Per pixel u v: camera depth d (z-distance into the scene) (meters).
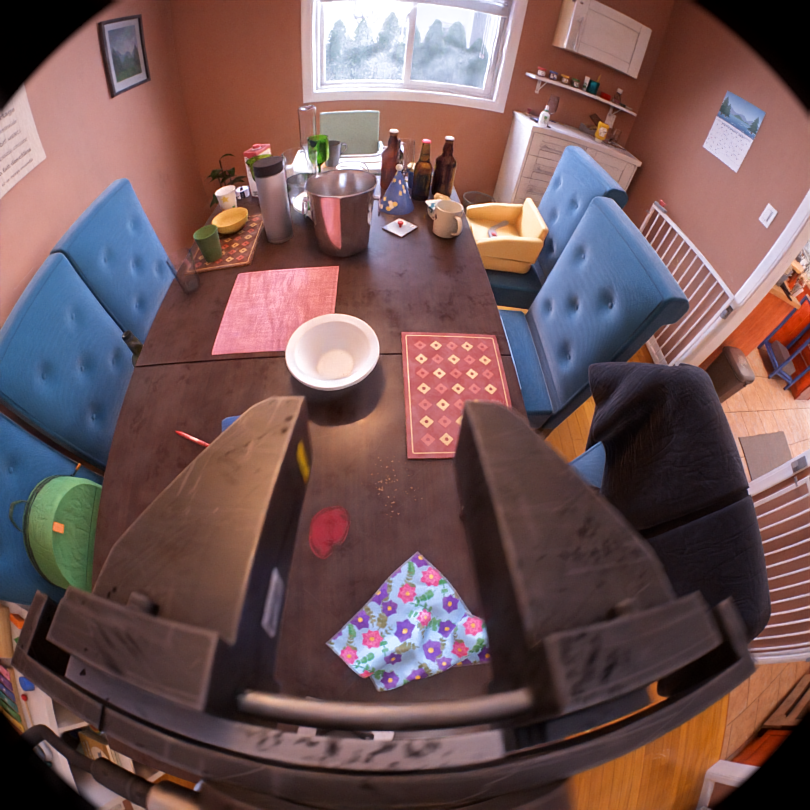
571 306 0.935
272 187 0.731
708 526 0.362
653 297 0.614
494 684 0.056
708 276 1.226
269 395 0.661
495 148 1.814
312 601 0.491
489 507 0.074
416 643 0.448
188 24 0.734
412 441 0.633
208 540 0.057
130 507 0.520
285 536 0.078
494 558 0.068
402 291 0.822
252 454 0.078
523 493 0.073
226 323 0.741
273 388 0.669
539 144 1.486
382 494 0.588
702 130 0.930
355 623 0.479
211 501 0.065
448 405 0.674
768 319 1.215
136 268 0.925
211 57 1.008
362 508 0.573
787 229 0.665
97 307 0.741
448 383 0.698
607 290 0.758
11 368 0.425
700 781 0.517
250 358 0.702
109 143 0.798
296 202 0.905
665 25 0.641
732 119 0.688
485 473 0.079
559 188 1.124
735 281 1.091
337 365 0.693
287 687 0.414
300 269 0.841
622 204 0.882
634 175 1.646
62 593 0.497
